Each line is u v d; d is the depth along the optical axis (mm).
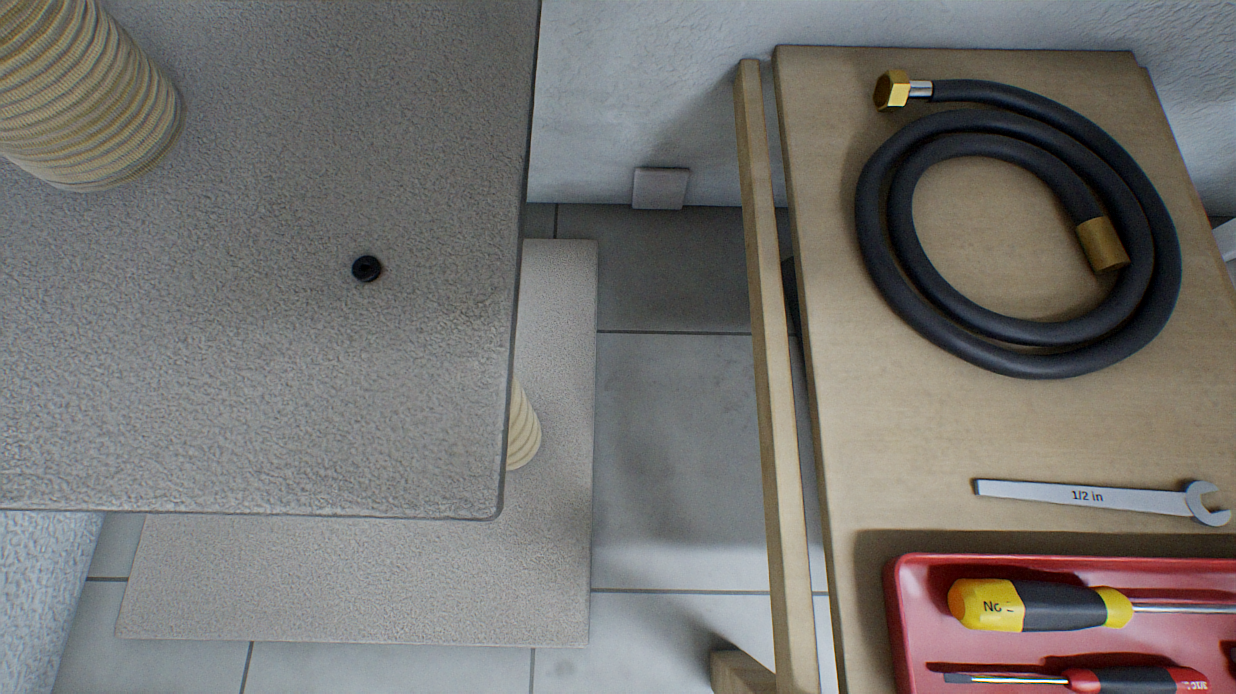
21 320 258
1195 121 624
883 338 436
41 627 582
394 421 243
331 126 296
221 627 591
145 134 275
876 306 445
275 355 253
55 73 233
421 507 231
